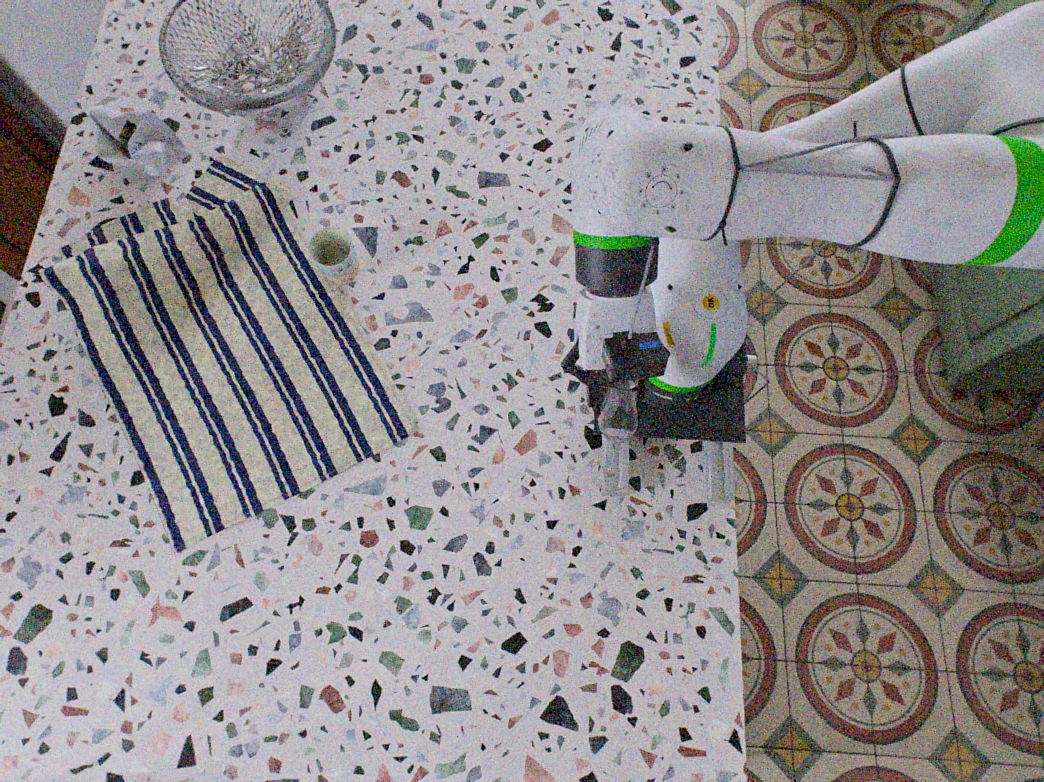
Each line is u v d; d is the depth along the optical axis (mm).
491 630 1057
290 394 1171
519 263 1255
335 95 1372
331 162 1322
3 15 1580
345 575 1082
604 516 1111
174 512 1109
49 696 1028
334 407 1164
